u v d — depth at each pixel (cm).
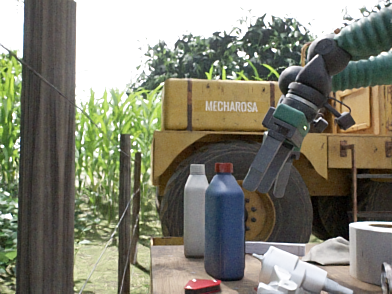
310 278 61.0
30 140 56.9
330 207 480.6
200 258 99.4
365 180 410.2
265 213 355.7
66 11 58.9
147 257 487.9
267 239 343.6
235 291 72.4
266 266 62.6
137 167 465.0
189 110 335.7
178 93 335.7
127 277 280.8
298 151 90.0
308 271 61.5
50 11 57.6
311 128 456.5
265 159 64.9
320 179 441.9
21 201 57.4
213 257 81.1
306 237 344.1
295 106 67.4
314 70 66.6
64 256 57.8
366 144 348.4
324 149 343.7
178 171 339.8
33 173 56.6
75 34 60.7
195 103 336.8
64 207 58.0
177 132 329.8
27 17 58.0
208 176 335.4
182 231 330.0
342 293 60.1
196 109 336.7
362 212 333.9
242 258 79.8
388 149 349.1
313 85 66.9
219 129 339.7
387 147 349.9
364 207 401.6
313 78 66.6
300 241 341.6
